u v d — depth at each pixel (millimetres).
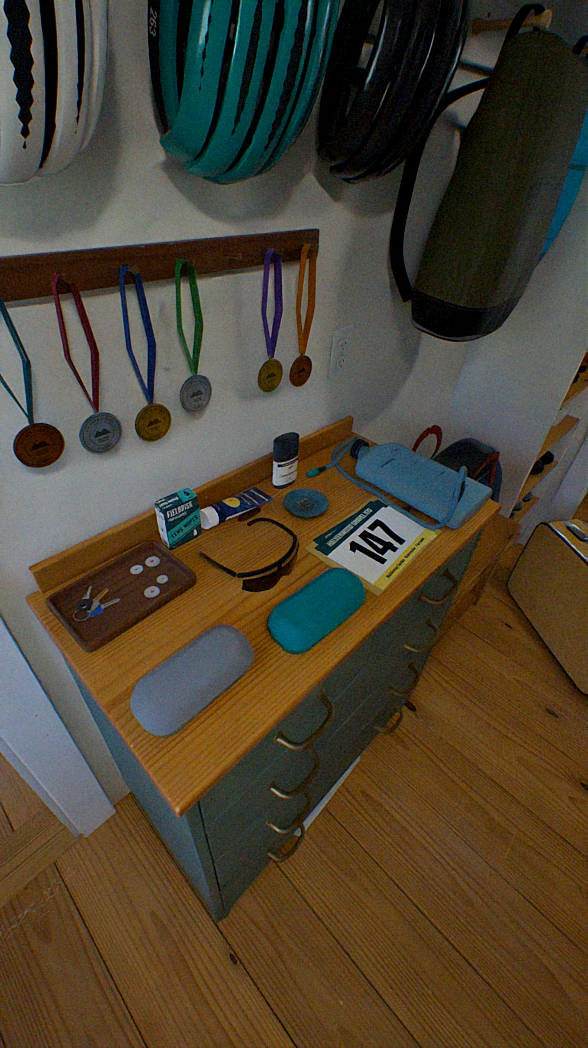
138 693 544
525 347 1378
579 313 1245
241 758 566
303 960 1063
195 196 622
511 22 773
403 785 1368
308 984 1033
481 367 1498
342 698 848
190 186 610
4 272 499
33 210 502
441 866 1218
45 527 702
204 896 978
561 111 747
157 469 806
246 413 900
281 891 1158
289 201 734
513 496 1618
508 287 946
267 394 917
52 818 1249
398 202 916
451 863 1224
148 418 703
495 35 861
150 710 529
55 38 346
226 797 641
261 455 998
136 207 575
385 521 908
